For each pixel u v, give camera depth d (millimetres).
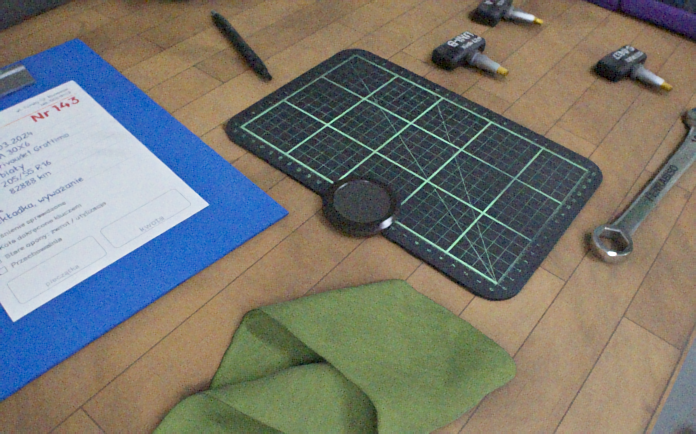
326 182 445
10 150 452
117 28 585
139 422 317
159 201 423
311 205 433
